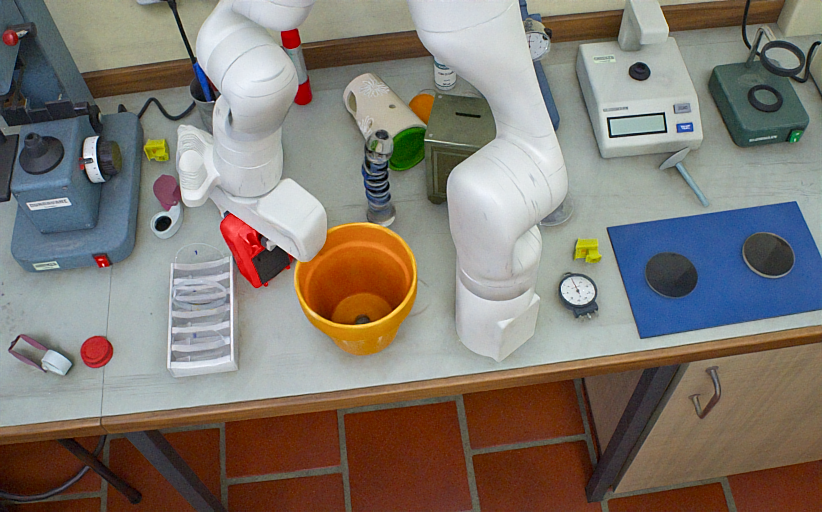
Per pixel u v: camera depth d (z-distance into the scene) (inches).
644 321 41.55
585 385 72.54
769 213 44.71
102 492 69.98
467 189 30.99
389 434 71.90
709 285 42.48
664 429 53.35
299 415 73.18
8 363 41.90
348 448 71.35
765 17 52.39
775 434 57.85
